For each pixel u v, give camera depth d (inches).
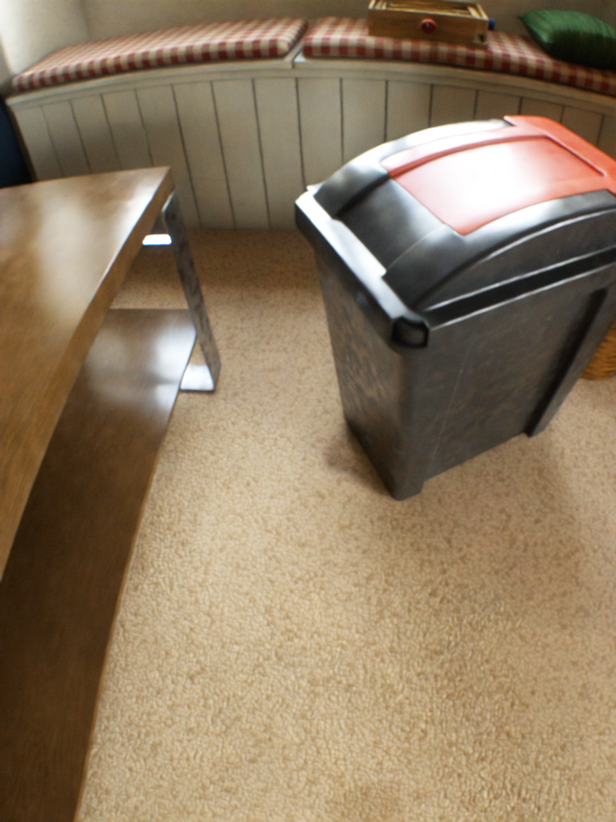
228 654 27.87
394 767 23.56
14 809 16.96
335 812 22.09
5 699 20.08
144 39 39.63
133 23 48.13
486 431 32.07
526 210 18.73
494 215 18.81
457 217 19.51
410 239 19.85
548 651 26.82
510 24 43.08
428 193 20.62
